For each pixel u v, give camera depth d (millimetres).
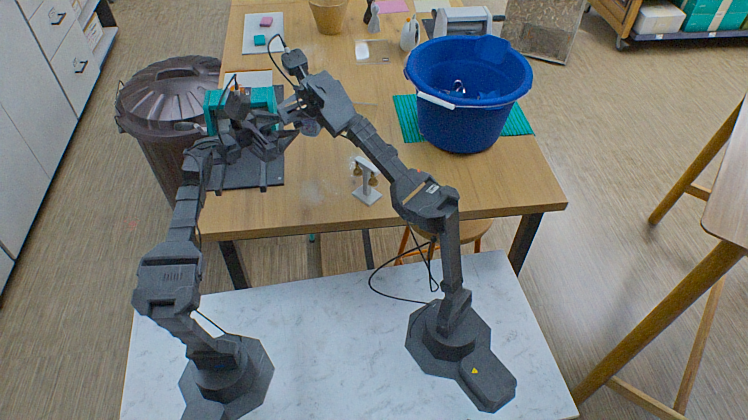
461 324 1126
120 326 1993
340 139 1418
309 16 1919
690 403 1798
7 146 2103
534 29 3256
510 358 1157
